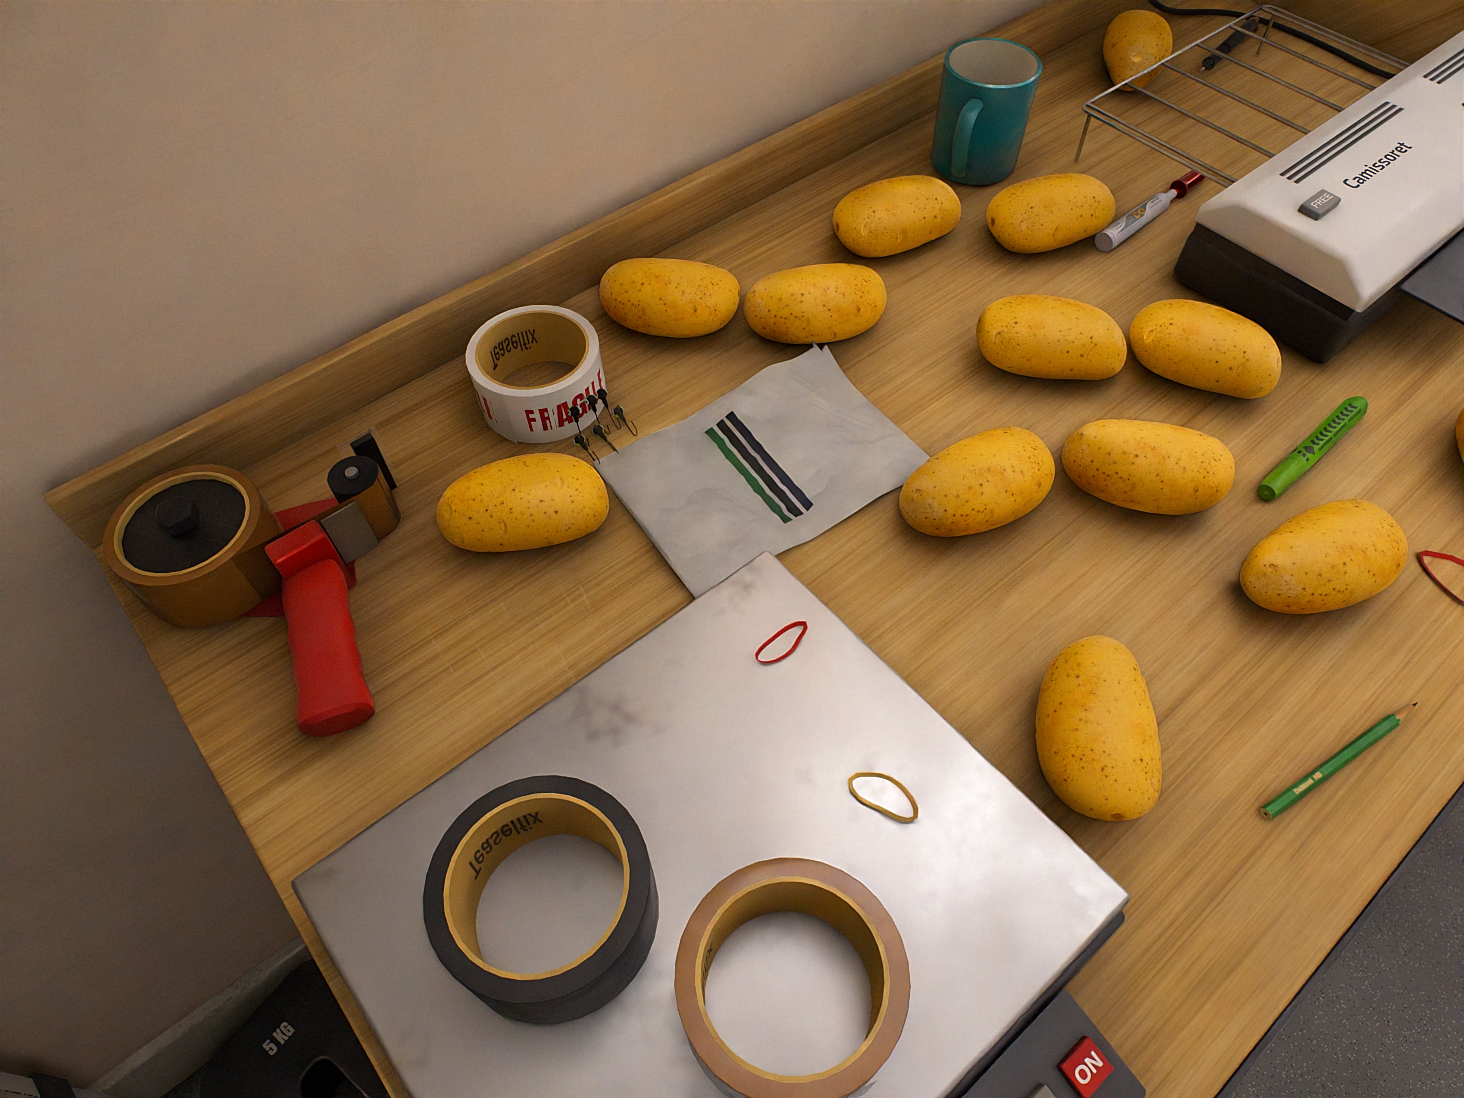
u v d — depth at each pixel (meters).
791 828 0.480
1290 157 0.734
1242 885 0.506
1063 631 0.596
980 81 0.855
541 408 0.660
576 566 0.627
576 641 0.594
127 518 0.590
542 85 0.673
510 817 0.445
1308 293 0.696
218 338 0.635
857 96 0.857
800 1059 0.420
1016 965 0.442
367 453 0.626
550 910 0.457
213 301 0.616
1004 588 0.614
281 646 0.593
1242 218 0.703
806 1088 0.371
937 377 0.724
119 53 0.497
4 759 0.736
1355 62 0.978
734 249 0.813
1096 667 0.521
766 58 0.792
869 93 0.860
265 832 0.526
